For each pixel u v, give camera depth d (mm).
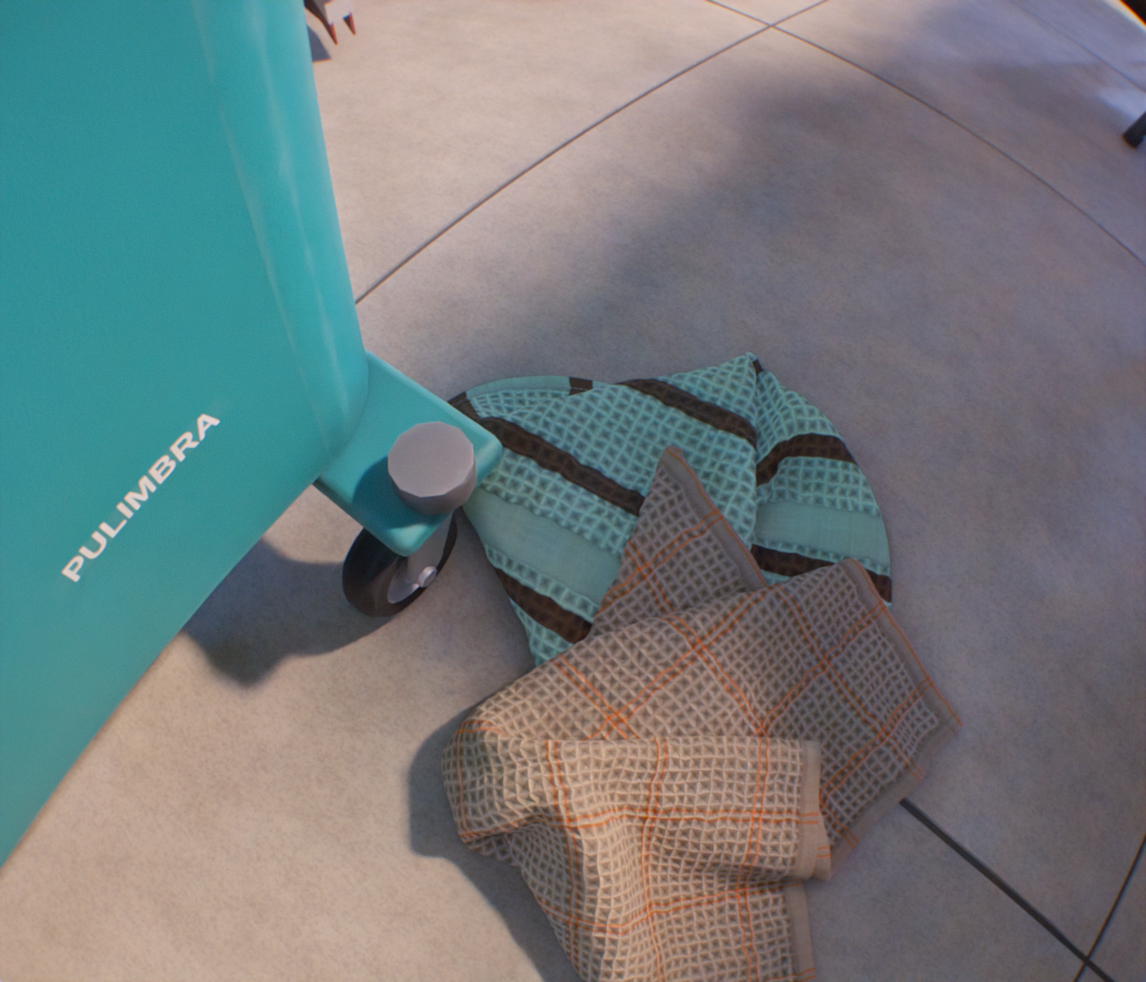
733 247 449
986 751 354
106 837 346
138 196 123
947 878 336
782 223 458
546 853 318
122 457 178
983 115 523
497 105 499
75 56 83
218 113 123
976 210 474
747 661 340
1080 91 571
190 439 194
